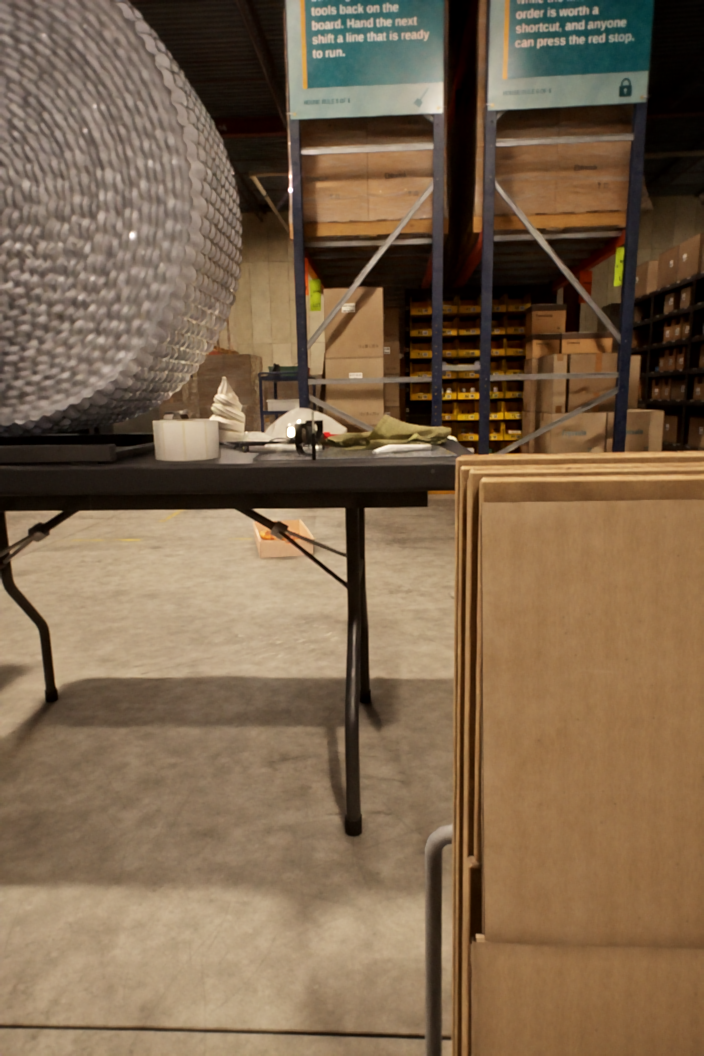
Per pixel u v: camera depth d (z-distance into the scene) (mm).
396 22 4871
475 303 7043
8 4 955
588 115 5117
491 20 4844
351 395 5531
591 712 238
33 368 1050
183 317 1055
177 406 10817
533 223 5267
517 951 246
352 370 5492
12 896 1085
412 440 1225
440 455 1068
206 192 999
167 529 4096
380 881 1097
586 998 245
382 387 5505
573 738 239
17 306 1030
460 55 6671
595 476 248
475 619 266
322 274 6914
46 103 967
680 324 8002
